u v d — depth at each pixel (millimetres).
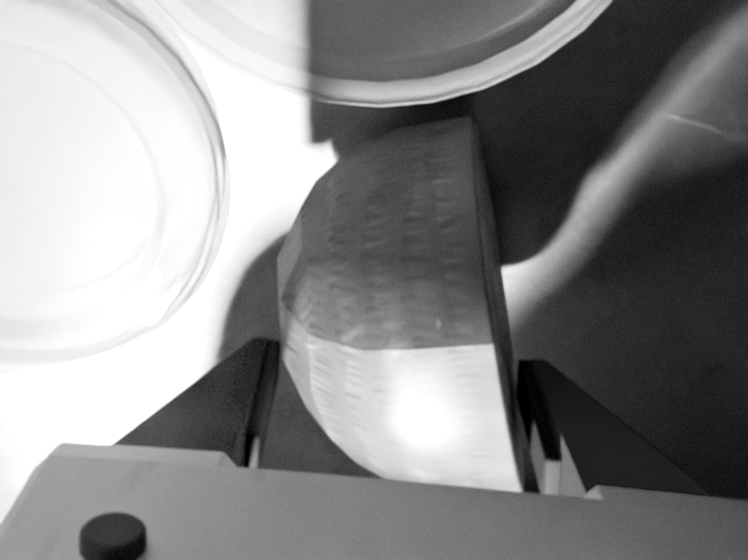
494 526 116
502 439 164
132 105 212
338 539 113
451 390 162
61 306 232
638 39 196
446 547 113
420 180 171
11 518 115
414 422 165
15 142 217
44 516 115
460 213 165
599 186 208
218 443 152
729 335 218
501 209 212
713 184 205
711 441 228
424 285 162
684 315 217
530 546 114
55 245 226
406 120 207
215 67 207
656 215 209
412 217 167
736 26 193
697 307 216
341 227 171
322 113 208
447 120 186
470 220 164
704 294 215
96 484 121
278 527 114
